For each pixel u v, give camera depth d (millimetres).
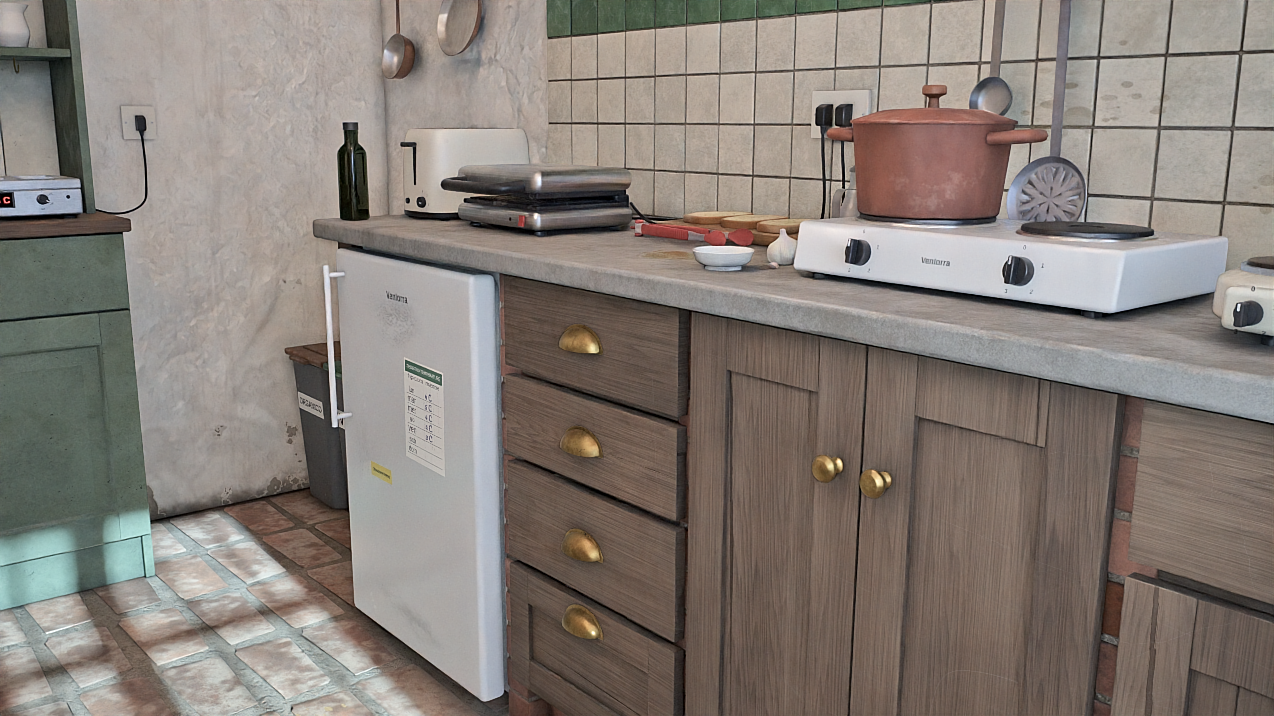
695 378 1524
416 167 2351
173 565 2817
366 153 3358
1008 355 1108
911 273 1369
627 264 1634
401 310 2114
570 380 1755
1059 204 1663
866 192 1468
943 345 1167
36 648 2374
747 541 1498
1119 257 1170
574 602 1831
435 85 3120
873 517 1311
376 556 2351
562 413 1785
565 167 2110
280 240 3233
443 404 2034
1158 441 1032
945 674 1269
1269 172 1467
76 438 2562
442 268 1998
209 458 3208
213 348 3161
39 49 2553
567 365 1756
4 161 2740
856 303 1290
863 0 1937
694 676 1612
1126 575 1095
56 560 2607
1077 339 1081
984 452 1190
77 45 2599
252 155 3140
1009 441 1164
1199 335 1104
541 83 2728
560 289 1744
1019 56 1724
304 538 3005
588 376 1716
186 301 3091
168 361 3087
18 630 2452
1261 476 964
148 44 2916
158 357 3068
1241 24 1470
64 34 2616
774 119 2136
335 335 3393
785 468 1424
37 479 2523
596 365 1697
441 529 2107
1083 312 1210
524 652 1978
